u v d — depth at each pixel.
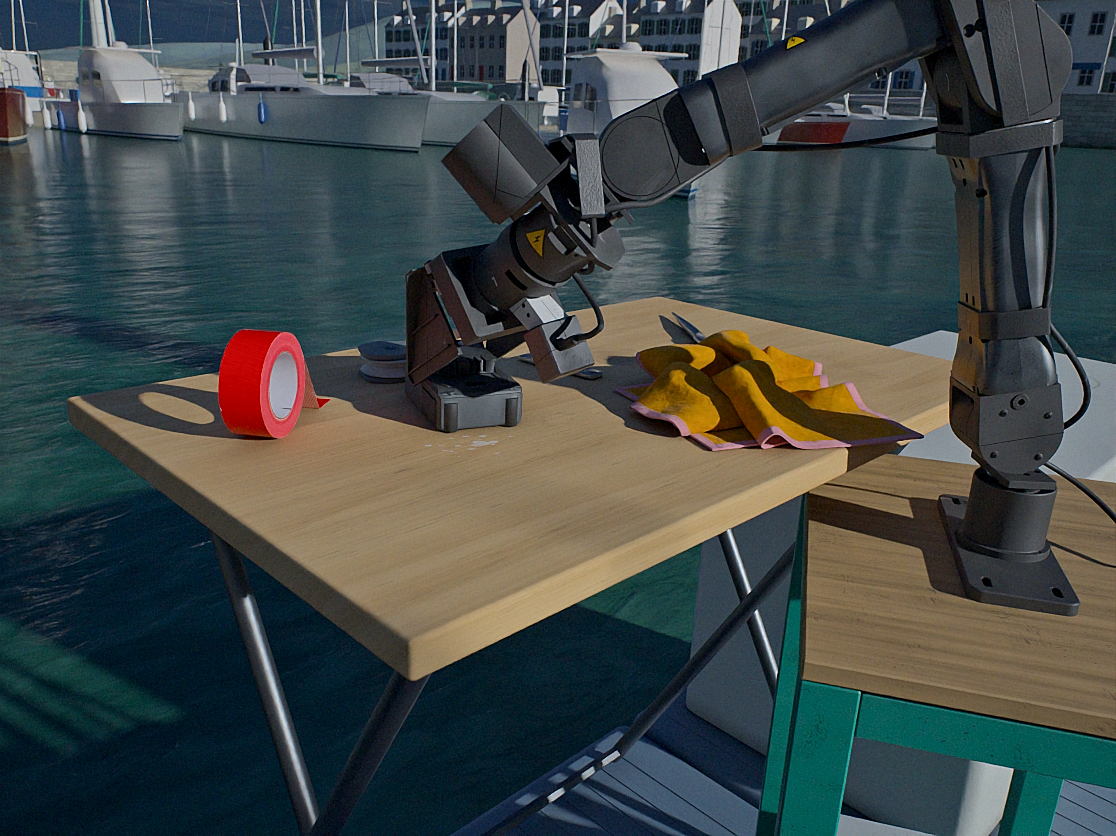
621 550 0.558
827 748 0.608
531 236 0.654
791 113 0.623
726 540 1.233
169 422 0.733
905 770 1.311
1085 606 0.675
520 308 0.704
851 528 0.786
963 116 0.626
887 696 0.589
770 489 0.669
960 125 0.634
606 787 1.415
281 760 0.791
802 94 0.615
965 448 1.287
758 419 0.732
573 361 0.693
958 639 0.624
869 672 0.584
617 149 0.632
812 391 0.847
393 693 0.574
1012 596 0.666
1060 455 1.276
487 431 0.745
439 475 0.653
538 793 1.397
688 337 1.085
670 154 0.633
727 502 0.633
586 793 1.401
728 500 0.635
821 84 0.613
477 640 0.484
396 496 0.615
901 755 1.311
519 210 0.650
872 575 0.707
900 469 0.924
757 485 0.661
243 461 0.662
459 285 0.696
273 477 0.637
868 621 0.642
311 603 0.520
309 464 0.662
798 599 1.003
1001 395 0.681
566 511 0.604
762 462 0.704
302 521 0.573
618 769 1.455
